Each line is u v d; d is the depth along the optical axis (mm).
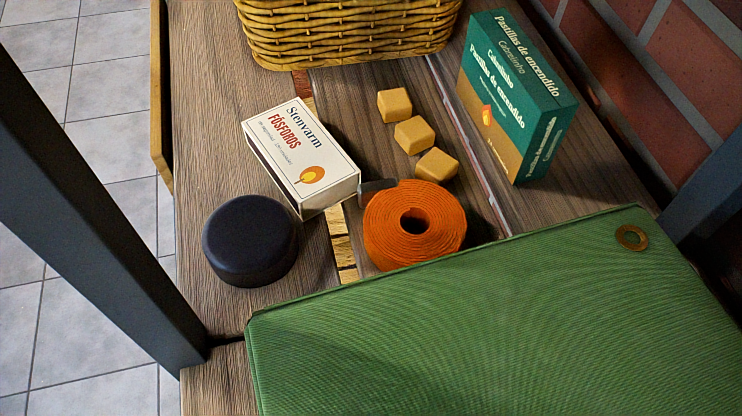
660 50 447
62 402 1566
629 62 489
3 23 2635
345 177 433
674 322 312
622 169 480
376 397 285
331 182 430
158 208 1981
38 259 1849
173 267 1835
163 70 572
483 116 488
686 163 443
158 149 492
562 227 357
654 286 326
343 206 457
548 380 291
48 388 1589
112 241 233
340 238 999
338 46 540
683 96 437
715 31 393
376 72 554
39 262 1842
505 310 316
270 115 474
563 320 313
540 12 632
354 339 305
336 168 439
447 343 303
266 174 473
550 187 467
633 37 482
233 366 370
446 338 305
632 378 292
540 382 291
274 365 296
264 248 390
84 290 253
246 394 359
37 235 210
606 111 543
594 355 300
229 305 398
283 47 523
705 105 411
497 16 458
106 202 235
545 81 409
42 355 1648
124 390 1588
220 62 562
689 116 434
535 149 429
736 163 340
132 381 1604
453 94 549
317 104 527
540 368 295
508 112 439
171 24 600
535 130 406
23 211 197
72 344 1670
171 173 515
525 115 413
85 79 2398
